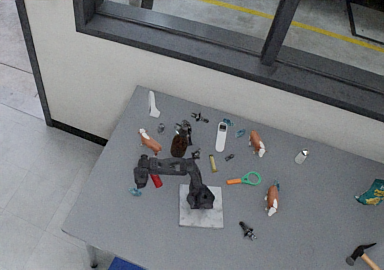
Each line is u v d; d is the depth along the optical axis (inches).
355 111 46.00
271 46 49.09
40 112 100.35
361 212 44.03
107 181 52.79
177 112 60.84
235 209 47.54
